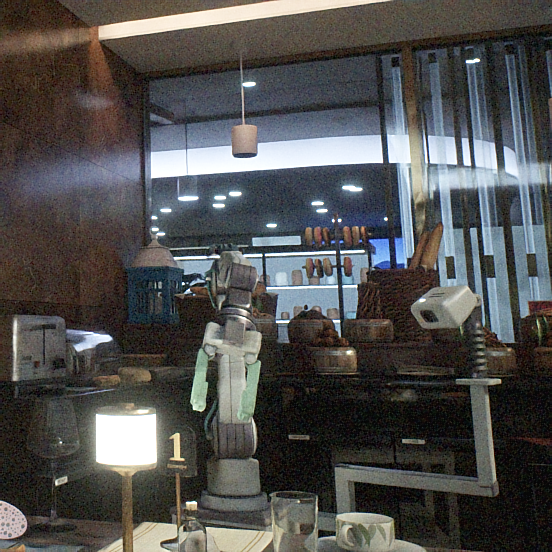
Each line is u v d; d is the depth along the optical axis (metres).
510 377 3.026
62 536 1.564
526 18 3.795
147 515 2.873
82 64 3.844
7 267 3.054
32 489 2.181
